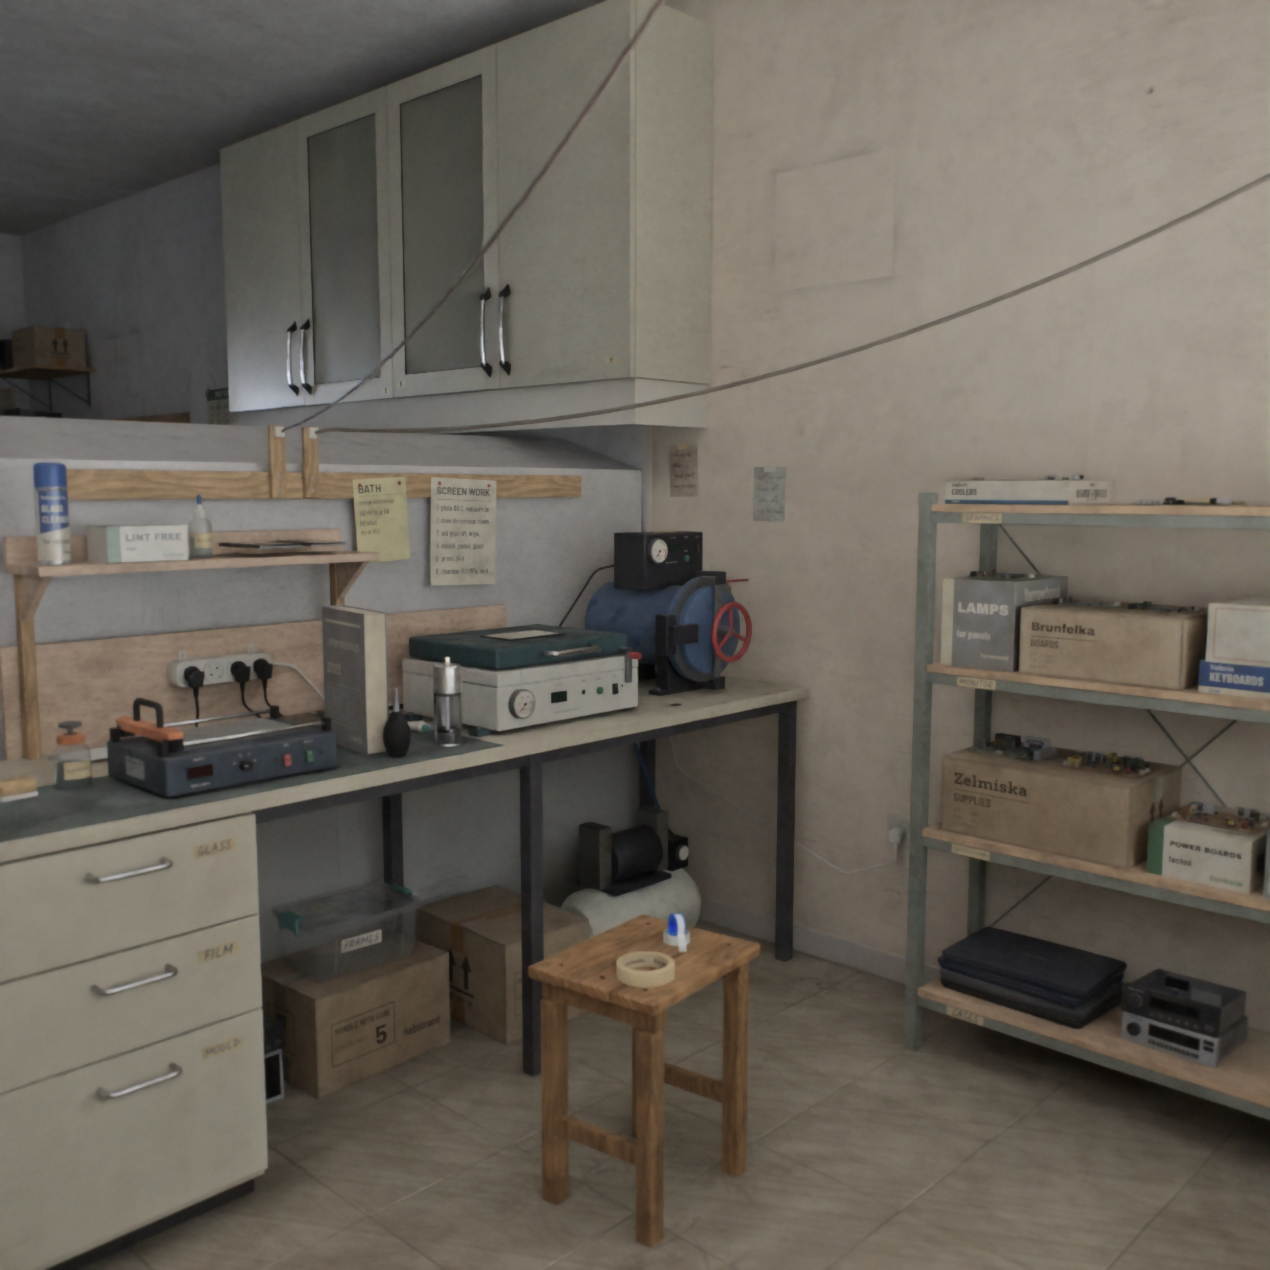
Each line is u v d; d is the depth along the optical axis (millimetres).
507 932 2892
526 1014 2684
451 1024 2952
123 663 2528
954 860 3072
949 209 2934
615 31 3180
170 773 2060
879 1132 2457
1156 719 2663
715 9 3362
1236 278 2509
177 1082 2061
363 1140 2425
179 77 4157
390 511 2993
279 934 2908
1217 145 2513
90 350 6266
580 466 3519
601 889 3166
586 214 3306
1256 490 2517
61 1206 1936
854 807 3266
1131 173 2636
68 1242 1949
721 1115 2523
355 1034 2644
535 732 2664
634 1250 2074
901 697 3138
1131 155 2632
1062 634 2506
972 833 2686
